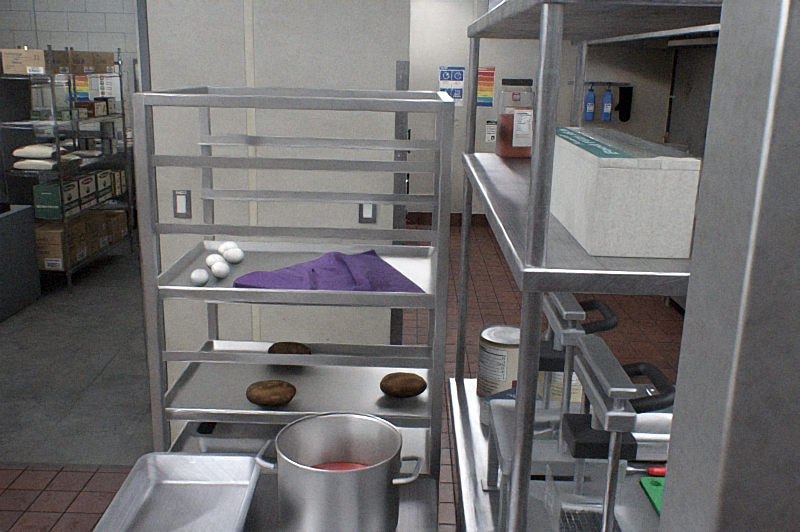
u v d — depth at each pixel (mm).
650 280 918
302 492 1418
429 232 1664
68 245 5947
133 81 4193
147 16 2945
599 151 1024
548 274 918
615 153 1005
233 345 2220
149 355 1720
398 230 1665
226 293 1707
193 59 2982
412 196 2117
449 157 1598
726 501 305
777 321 286
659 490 1667
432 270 1984
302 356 1741
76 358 4712
